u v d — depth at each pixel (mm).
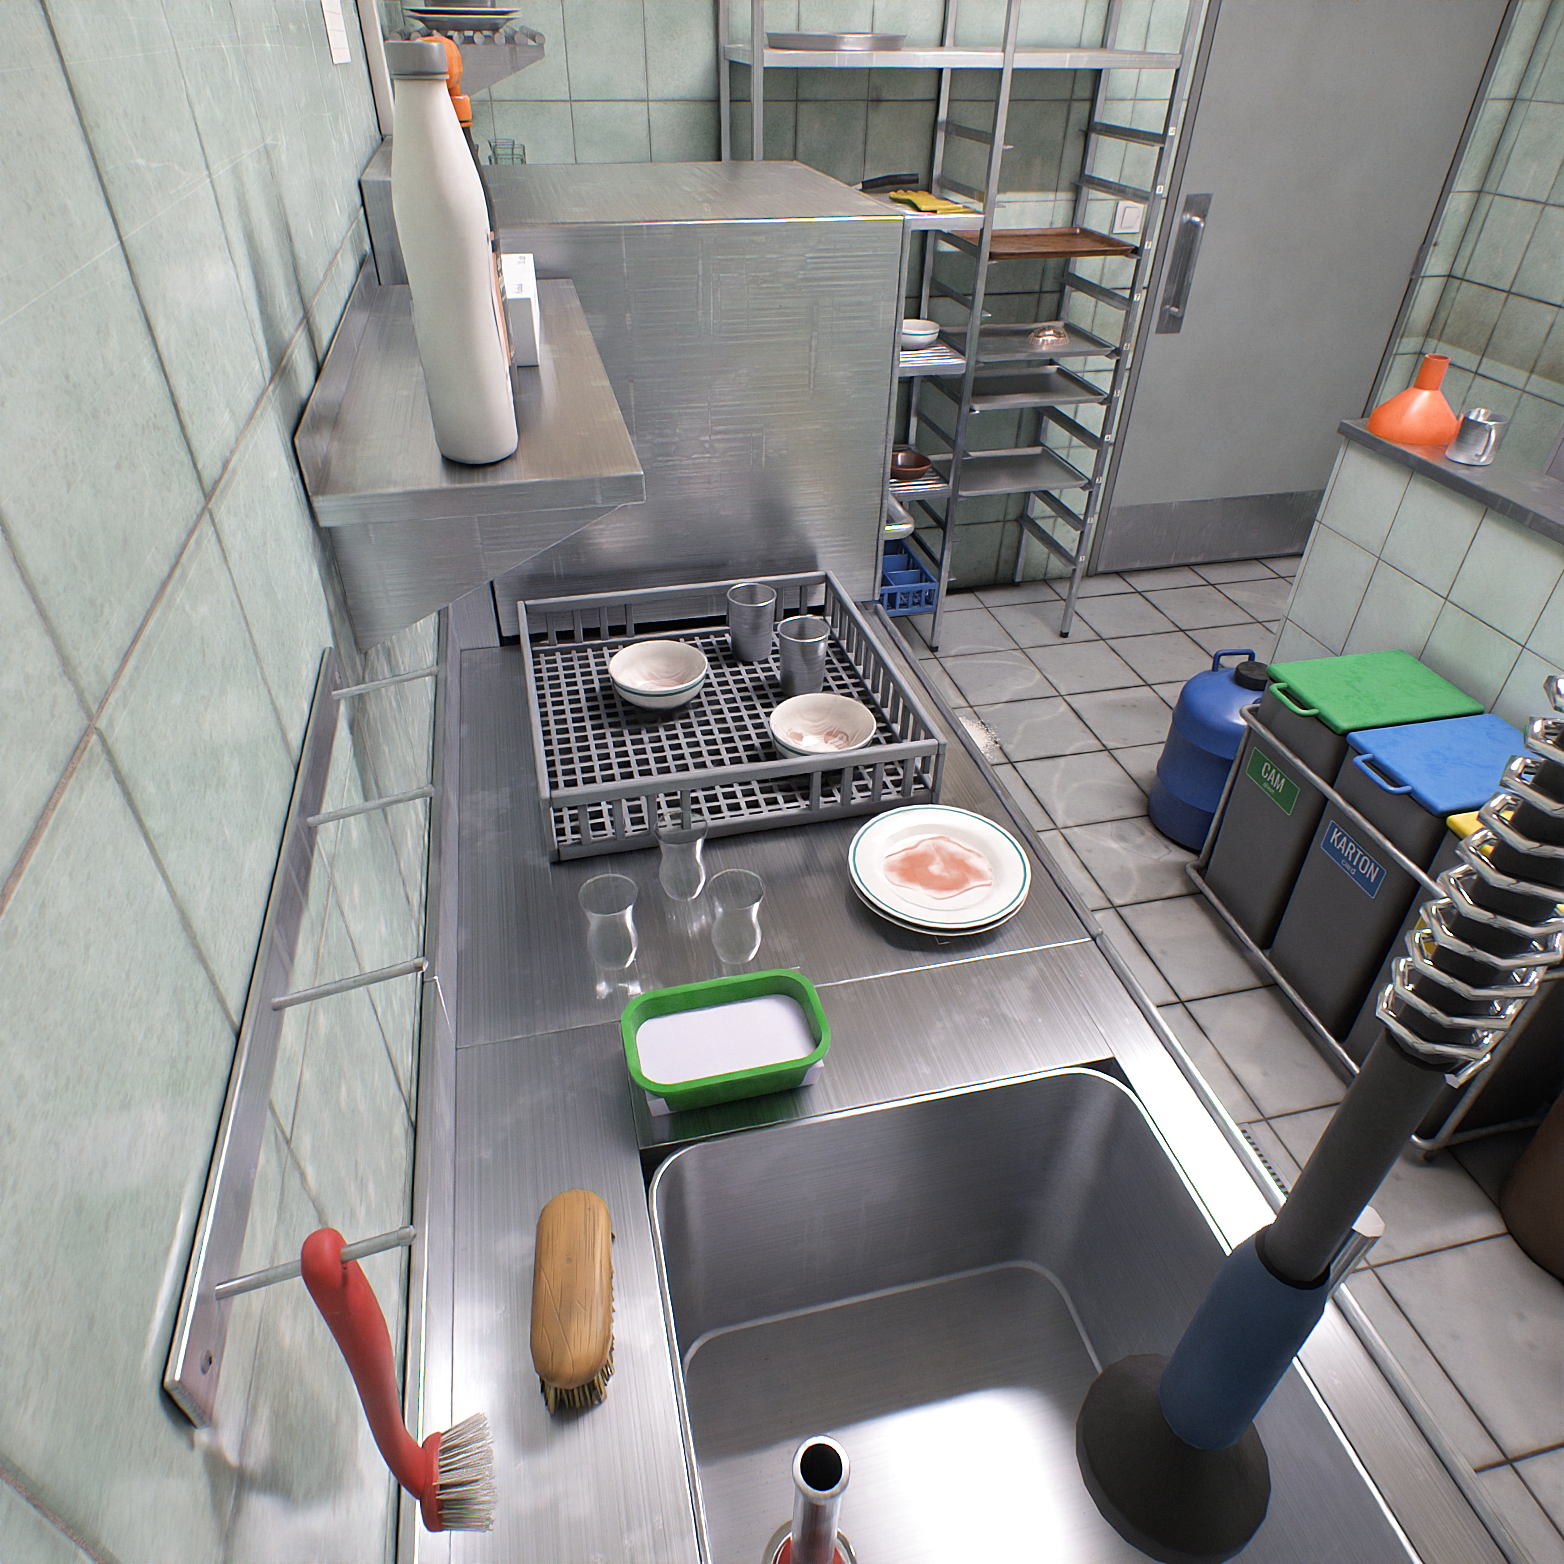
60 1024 307
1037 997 1073
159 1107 366
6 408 322
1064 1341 1125
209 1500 365
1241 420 3634
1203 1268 891
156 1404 335
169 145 523
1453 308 3490
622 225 1333
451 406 752
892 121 2837
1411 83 3087
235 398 584
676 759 1403
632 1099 967
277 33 852
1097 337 3050
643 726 1445
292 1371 468
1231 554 3969
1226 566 3967
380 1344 414
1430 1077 274
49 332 359
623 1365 778
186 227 534
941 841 1245
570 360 1014
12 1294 266
